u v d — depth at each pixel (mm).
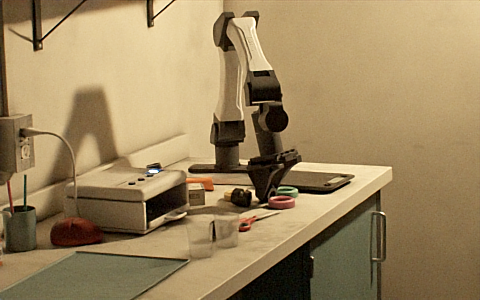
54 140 3021
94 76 3189
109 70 3260
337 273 3140
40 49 2934
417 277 3804
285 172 3054
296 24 3828
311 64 3829
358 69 3775
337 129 3830
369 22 3739
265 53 3881
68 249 2677
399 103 3742
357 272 3292
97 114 3210
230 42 3203
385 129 3771
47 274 2476
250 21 3138
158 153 3486
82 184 2821
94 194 2797
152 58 3482
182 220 2908
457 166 3703
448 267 3762
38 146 2956
